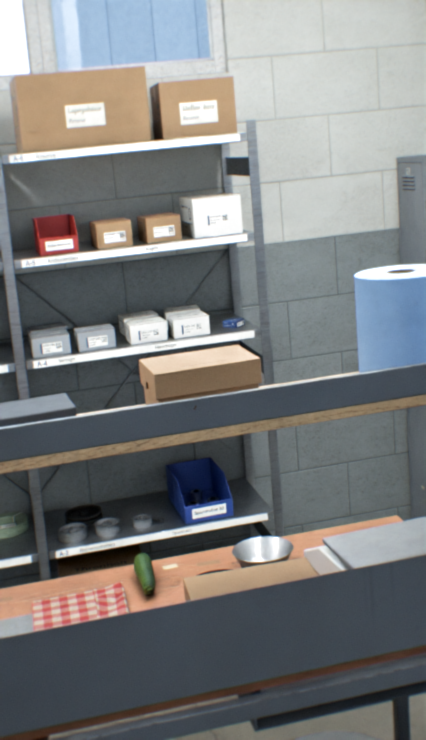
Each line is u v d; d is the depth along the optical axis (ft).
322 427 15.689
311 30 14.559
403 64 14.975
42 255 12.662
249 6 14.289
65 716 6.862
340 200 15.113
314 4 14.504
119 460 15.006
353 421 15.796
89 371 14.663
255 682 7.251
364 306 7.219
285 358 15.345
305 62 14.621
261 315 13.404
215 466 14.592
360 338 7.342
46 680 6.784
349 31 14.694
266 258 14.999
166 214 13.327
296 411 6.802
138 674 6.935
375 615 7.295
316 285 15.259
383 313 7.104
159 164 14.379
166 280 14.697
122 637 6.859
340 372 15.600
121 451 6.560
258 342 15.198
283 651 7.169
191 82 12.815
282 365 15.354
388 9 14.775
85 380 14.672
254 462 15.522
